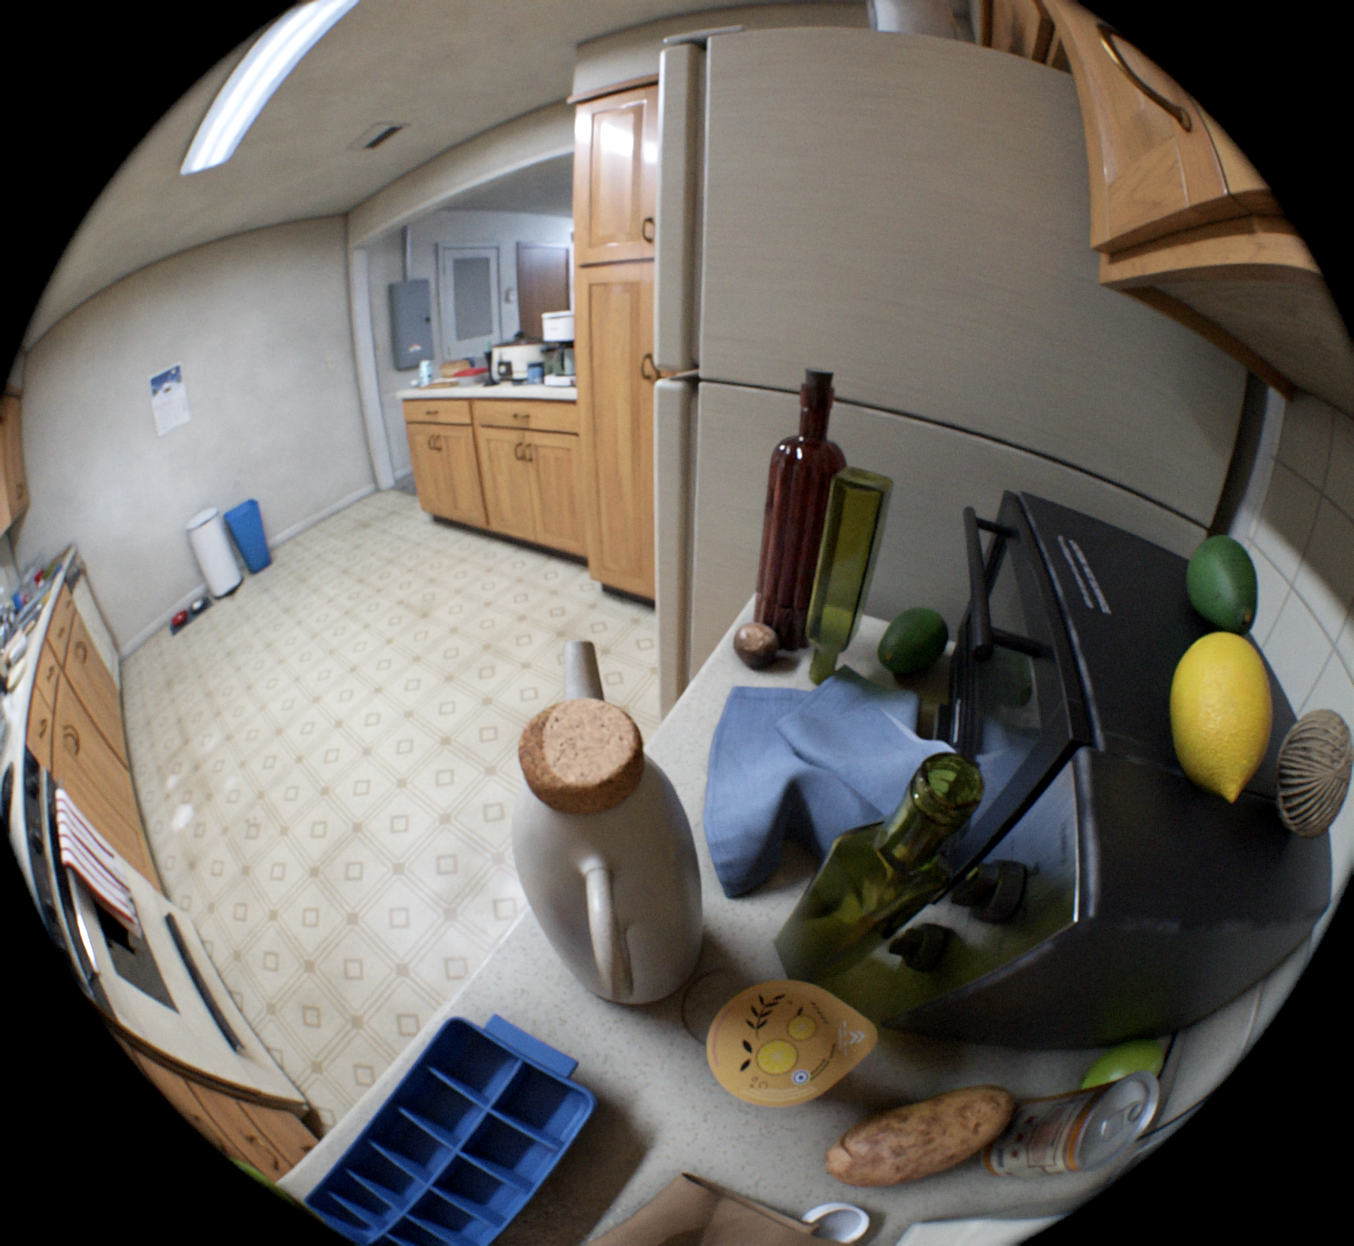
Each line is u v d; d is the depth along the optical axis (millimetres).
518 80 1006
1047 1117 88
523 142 1478
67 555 887
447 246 3067
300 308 2188
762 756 414
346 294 2482
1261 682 83
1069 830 125
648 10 608
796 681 499
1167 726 142
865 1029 166
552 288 4438
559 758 139
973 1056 178
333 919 896
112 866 332
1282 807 70
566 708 158
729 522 663
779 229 423
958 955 163
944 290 383
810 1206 102
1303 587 157
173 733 1250
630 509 1830
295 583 2302
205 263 1283
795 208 400
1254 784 97
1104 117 105
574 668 208
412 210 1901
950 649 541
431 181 1754
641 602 2193
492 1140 136
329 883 986
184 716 1347
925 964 185
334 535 2816
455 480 2471
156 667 1555
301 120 643
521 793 157
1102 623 209
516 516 2378
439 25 450
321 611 2081
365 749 1424
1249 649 95
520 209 3463
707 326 528
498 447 2193
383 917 949
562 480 2113
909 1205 83
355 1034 636
